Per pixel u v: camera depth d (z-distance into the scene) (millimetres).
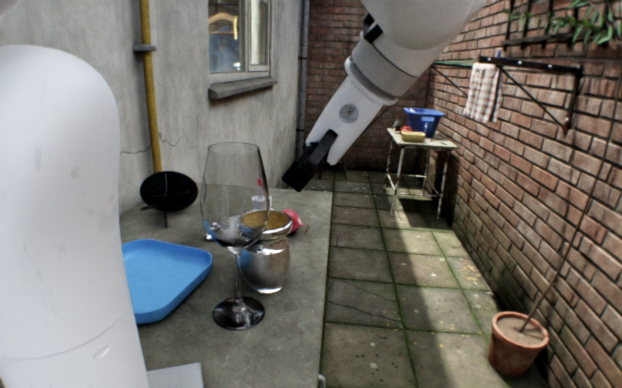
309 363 404
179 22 963
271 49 2299
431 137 3077
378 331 1709
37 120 142
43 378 185
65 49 554
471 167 2517
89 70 170
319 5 3733
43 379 185
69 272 176
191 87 1093
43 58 151
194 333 441
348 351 1580
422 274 2203
